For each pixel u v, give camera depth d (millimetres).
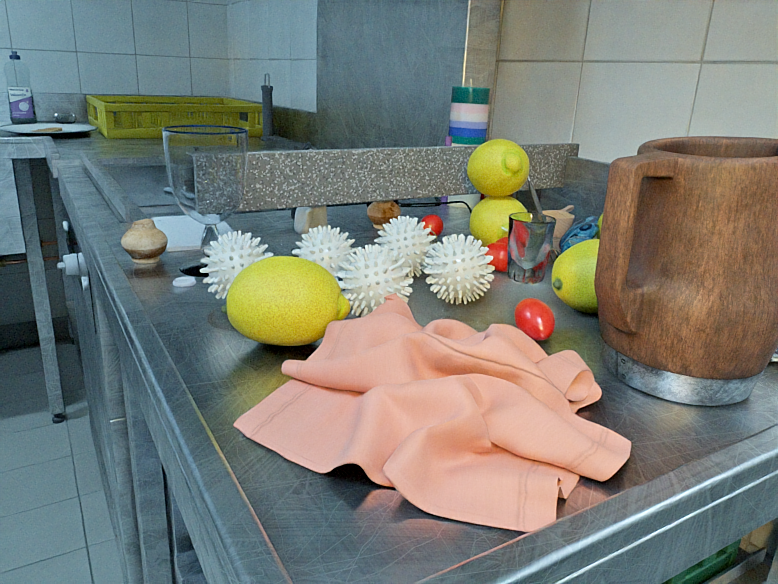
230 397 419
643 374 441
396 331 455
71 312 2289
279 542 292
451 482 331
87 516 1535
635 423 408
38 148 1649
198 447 335
